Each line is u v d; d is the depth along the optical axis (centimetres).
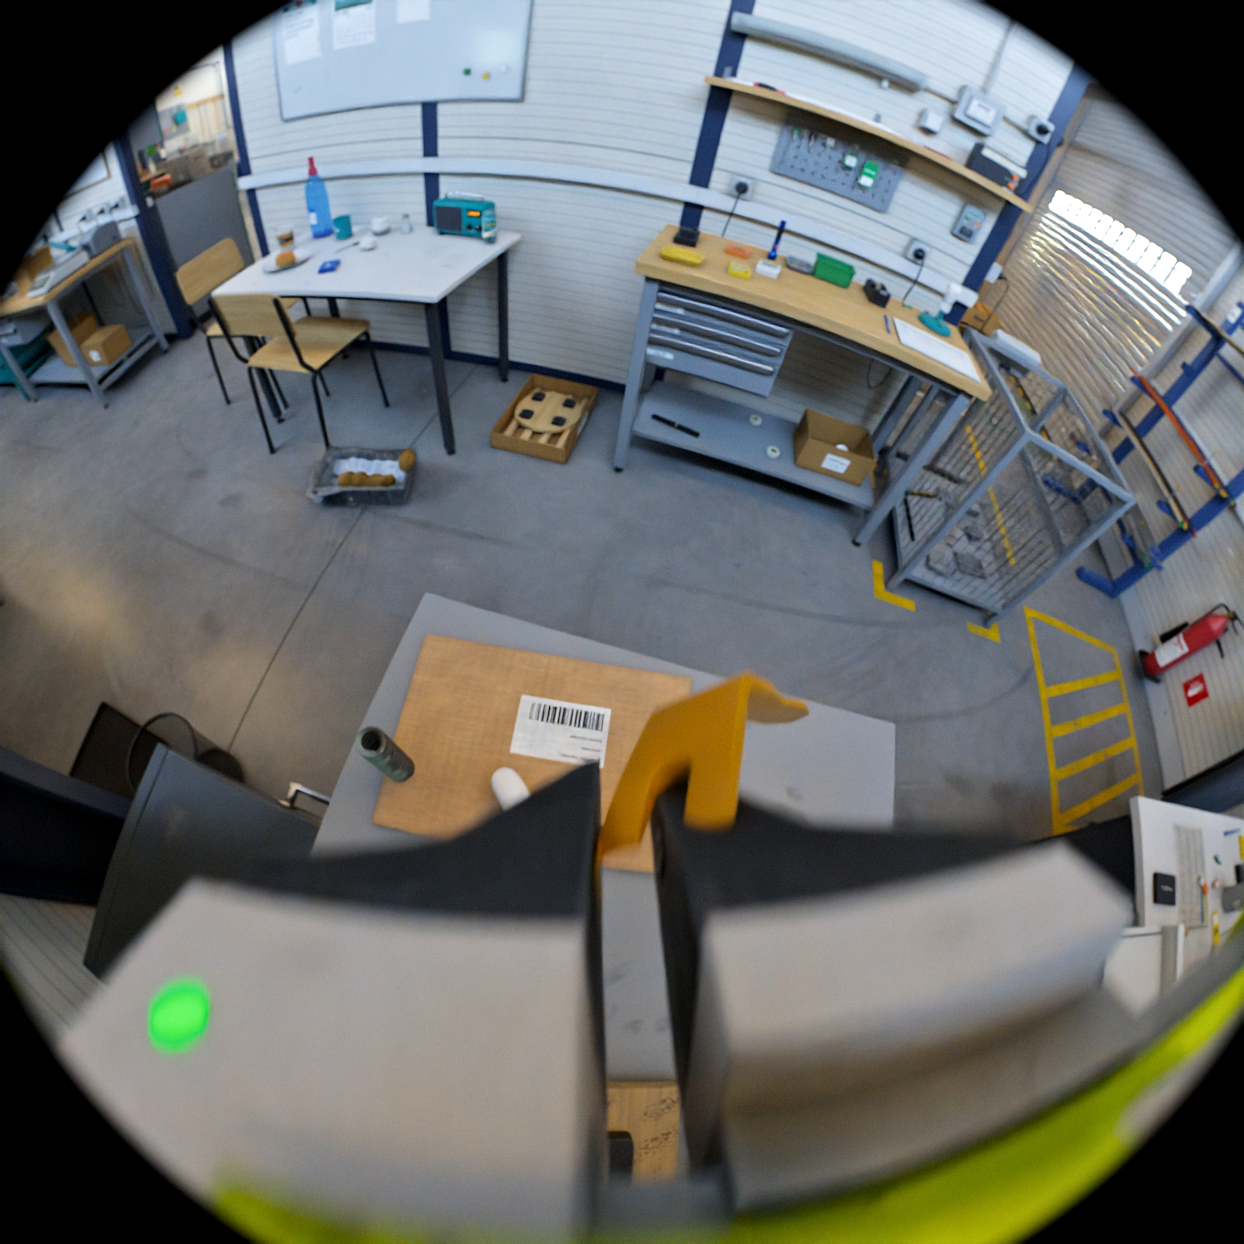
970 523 209.9
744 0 75.8
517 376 227.1
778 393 210.3
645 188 140.9
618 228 159.7
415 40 92.0
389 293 128.3
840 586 191.6
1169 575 194.8
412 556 168.2
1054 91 66.0
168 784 51.0
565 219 159.2
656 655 164.2
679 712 9.2
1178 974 40.6
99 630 130.2
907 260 139.2
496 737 38.8
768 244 153.3
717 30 87.1
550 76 108.2
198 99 345.9
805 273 141.4
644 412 194.2
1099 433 257.6
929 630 189.0
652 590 176.3
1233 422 143.7
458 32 91.0
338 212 158.4
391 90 109.7
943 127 94.9
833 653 175.5
